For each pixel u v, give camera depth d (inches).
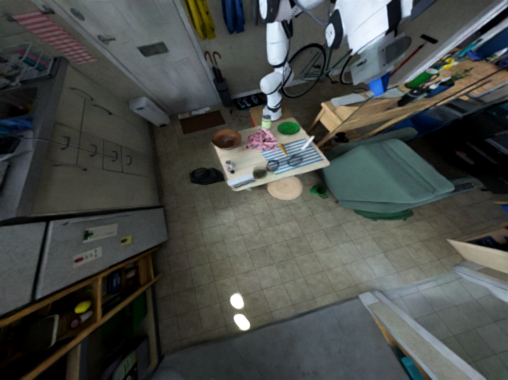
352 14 9.65
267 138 31.40
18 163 25.71
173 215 53.98
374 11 8.95
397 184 24.30
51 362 21.32
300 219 50.02
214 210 53.61
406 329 29.56
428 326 36.87
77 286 27.20
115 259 31.67
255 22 45.23
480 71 73.31
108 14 36.46
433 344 25.94
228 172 28.89
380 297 37.88
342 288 41.34
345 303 39.93
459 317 37.13
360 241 45.89
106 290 38.95
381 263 43.10
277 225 49.76
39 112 31.47
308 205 51.81
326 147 51.75
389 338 35.53
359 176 31.46
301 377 34.88
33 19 32.93
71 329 25.52
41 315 25.63
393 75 65.97
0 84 35.78
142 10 37.37
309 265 44.24
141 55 47.01
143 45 44.54
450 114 43.47
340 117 29.72
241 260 46.16
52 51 40.24
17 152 26.04
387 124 41.05
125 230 36.66
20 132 29.17
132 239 37.29
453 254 42.71
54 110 33.21
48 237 24.12
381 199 28.63
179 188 58.47
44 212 25.19
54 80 36.56
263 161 29.34
